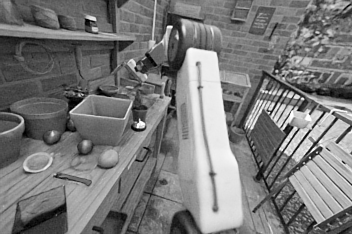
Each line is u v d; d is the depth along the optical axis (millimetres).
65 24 748
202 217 282
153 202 1474
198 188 286
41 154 586
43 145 677
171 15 2533
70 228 452
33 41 676
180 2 2479
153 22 1916
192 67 343
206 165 292
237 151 2385
